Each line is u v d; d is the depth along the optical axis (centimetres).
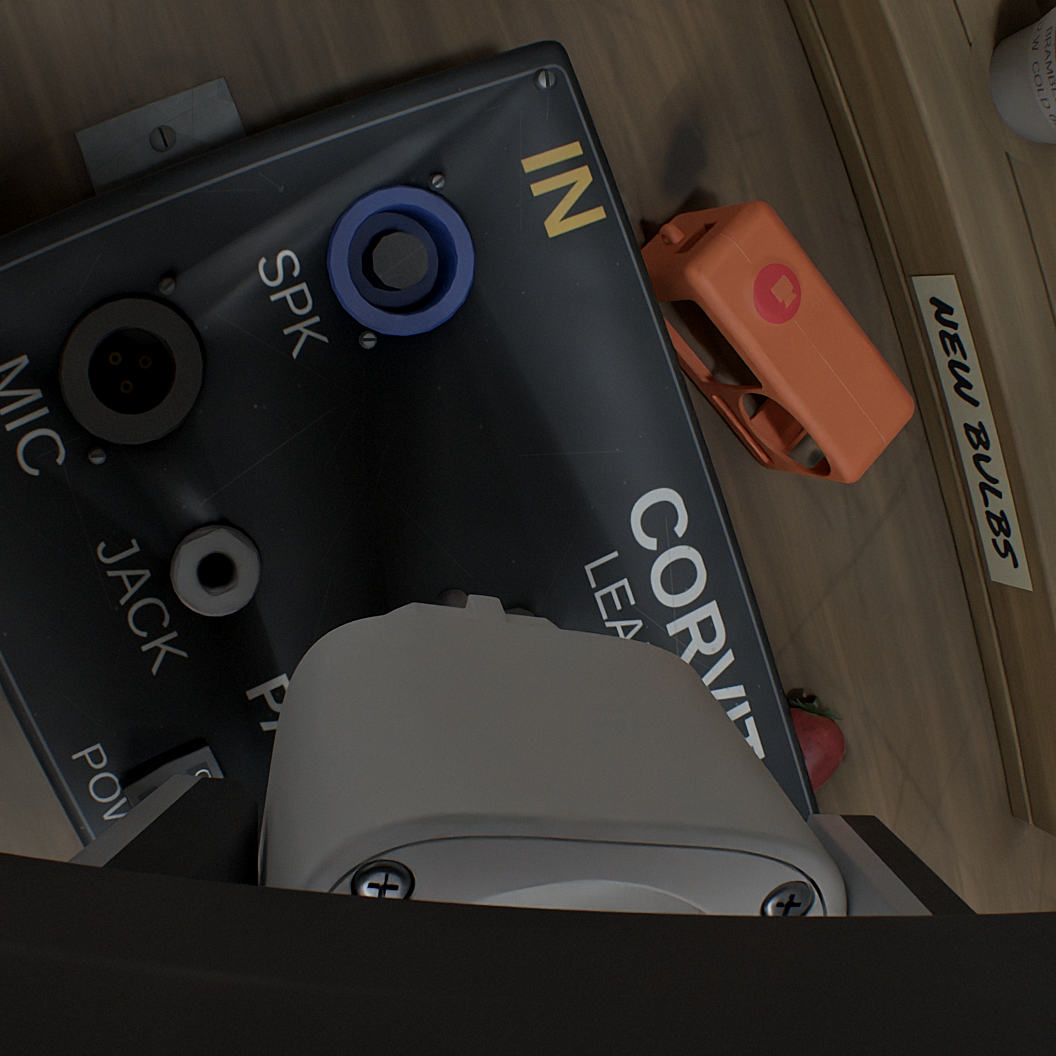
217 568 26.1
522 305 25.8
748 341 29.8
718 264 29.2
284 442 24.5
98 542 23.4
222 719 24.8
